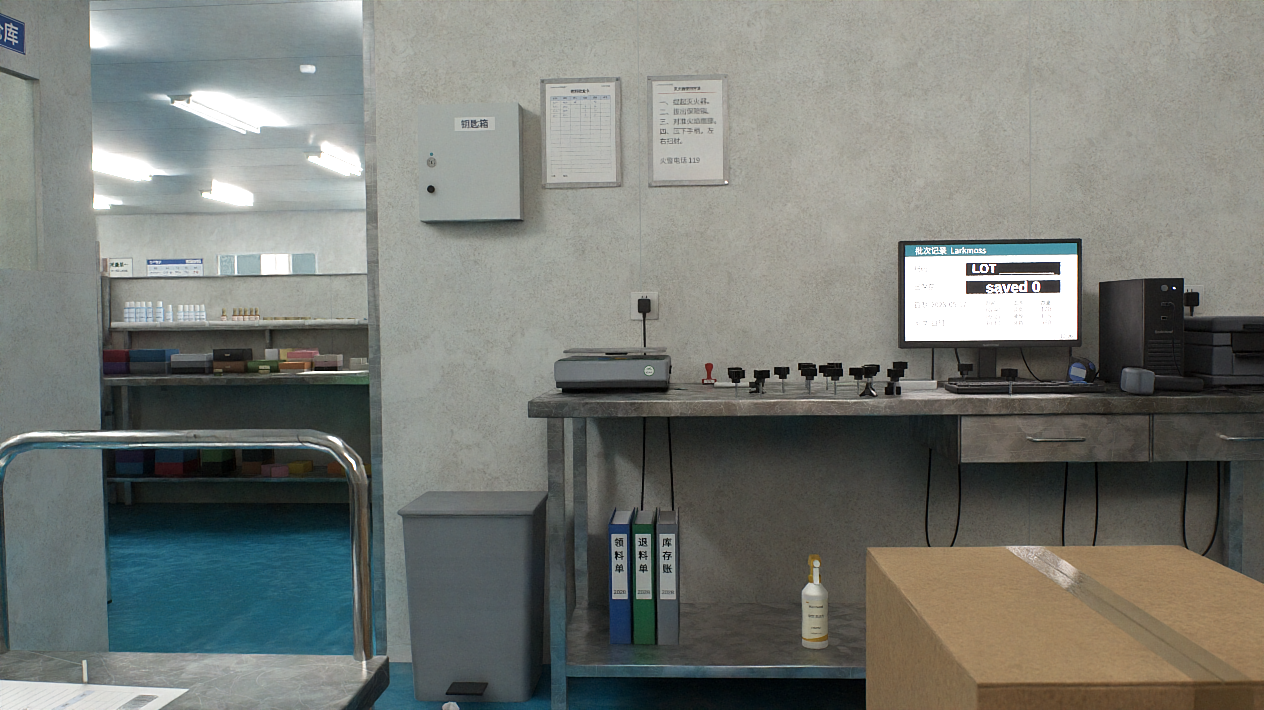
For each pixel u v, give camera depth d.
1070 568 1.218
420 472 3.215
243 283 5.986
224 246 16.267
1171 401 2.411
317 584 4.152
